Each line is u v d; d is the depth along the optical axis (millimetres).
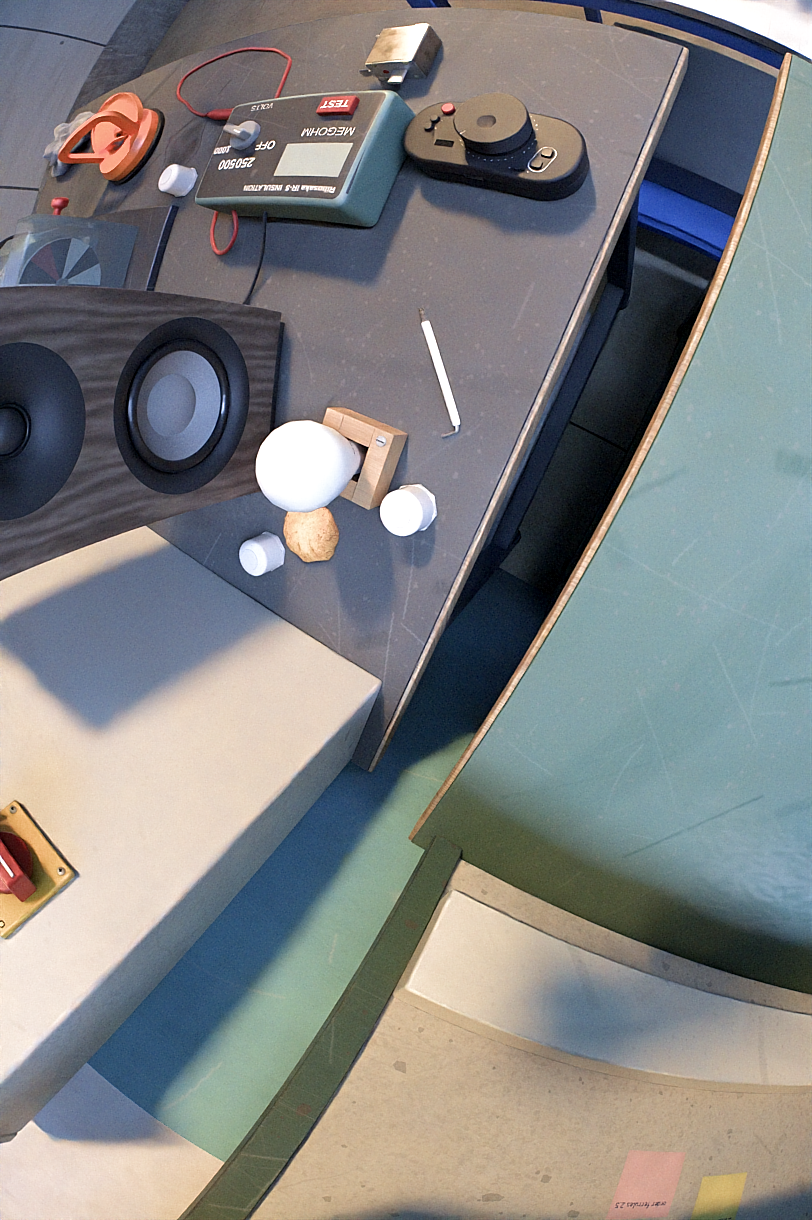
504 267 249
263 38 182
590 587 266
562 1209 114
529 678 306
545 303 251
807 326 153
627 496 238
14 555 178
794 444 184
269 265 306
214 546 447
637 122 160
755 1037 232
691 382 198
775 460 193
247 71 210
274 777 296
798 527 199
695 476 217
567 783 326
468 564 352
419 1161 154
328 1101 179
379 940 300
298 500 264
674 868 317
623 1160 153
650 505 234
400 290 282
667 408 213
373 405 326
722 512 217
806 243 130
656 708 276
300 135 199
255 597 449
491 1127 185
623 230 422
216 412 300
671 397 209
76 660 297
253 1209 90
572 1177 143
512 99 152
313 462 252
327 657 419
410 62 166
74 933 154
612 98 155
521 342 268
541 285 246
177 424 276
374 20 157
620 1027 249
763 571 218
